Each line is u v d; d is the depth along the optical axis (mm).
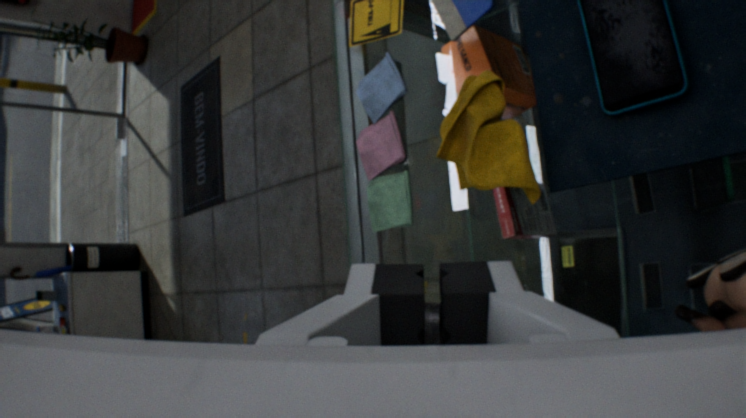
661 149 400
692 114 382
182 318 3180
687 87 377
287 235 2405
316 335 85
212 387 58
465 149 521
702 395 51
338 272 2151
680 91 381
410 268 110
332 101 2209
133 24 4076
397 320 101
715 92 368
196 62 3154
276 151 2488
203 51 3092
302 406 55
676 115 391
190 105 3169
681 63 379
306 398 56
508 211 641
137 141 3827
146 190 3652
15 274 3300
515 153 473
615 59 419
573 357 60
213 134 2934
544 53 479
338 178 2167
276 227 2469
